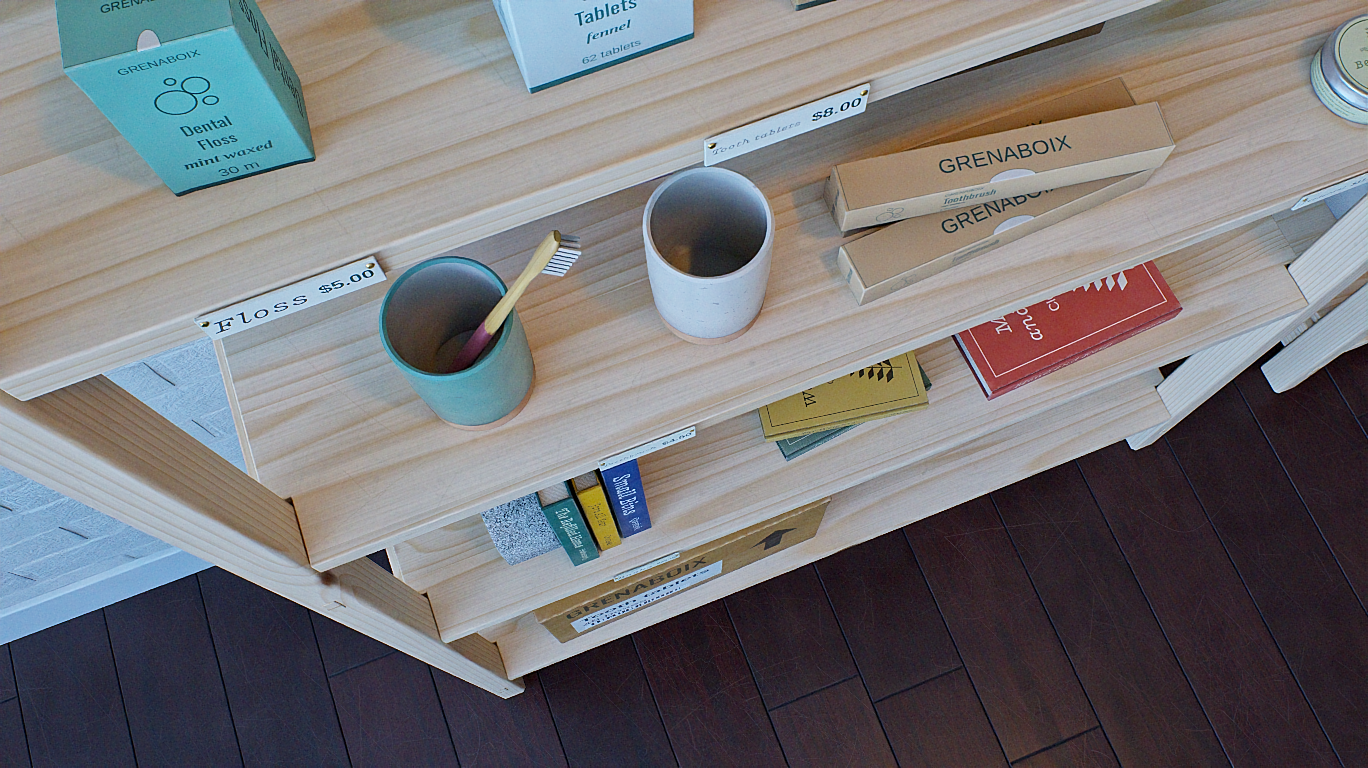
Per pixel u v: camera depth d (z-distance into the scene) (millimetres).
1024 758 1439
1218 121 762
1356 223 995
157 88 343
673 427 701
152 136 363
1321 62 756
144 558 1438
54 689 1491
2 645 1511
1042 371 1055
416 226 391
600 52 399
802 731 1455
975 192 699
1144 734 1445
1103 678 1469
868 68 408
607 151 399
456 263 632
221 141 375
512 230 746
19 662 1503
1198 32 785
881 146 761
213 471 569
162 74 339
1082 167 698
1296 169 749
